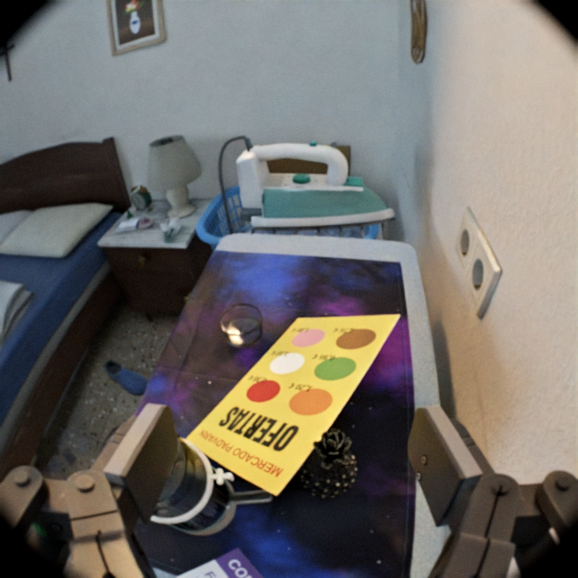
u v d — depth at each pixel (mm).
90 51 990
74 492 52
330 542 227
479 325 379
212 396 353
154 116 1214
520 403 246
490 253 348
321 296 466
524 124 245
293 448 239
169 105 1177
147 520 68
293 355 363
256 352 399
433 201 637
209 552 219
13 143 1319
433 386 346
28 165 1370
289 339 399
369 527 235
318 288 479
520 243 280
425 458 85
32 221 1283
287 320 436
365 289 473
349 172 1219
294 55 998
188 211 1331
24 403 869
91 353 1478
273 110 1158
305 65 1020
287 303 459
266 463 236
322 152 545
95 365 1422
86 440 1112
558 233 209
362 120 1134
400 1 746
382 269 504
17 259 1267
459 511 60
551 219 219
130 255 1265
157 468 82
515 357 273
